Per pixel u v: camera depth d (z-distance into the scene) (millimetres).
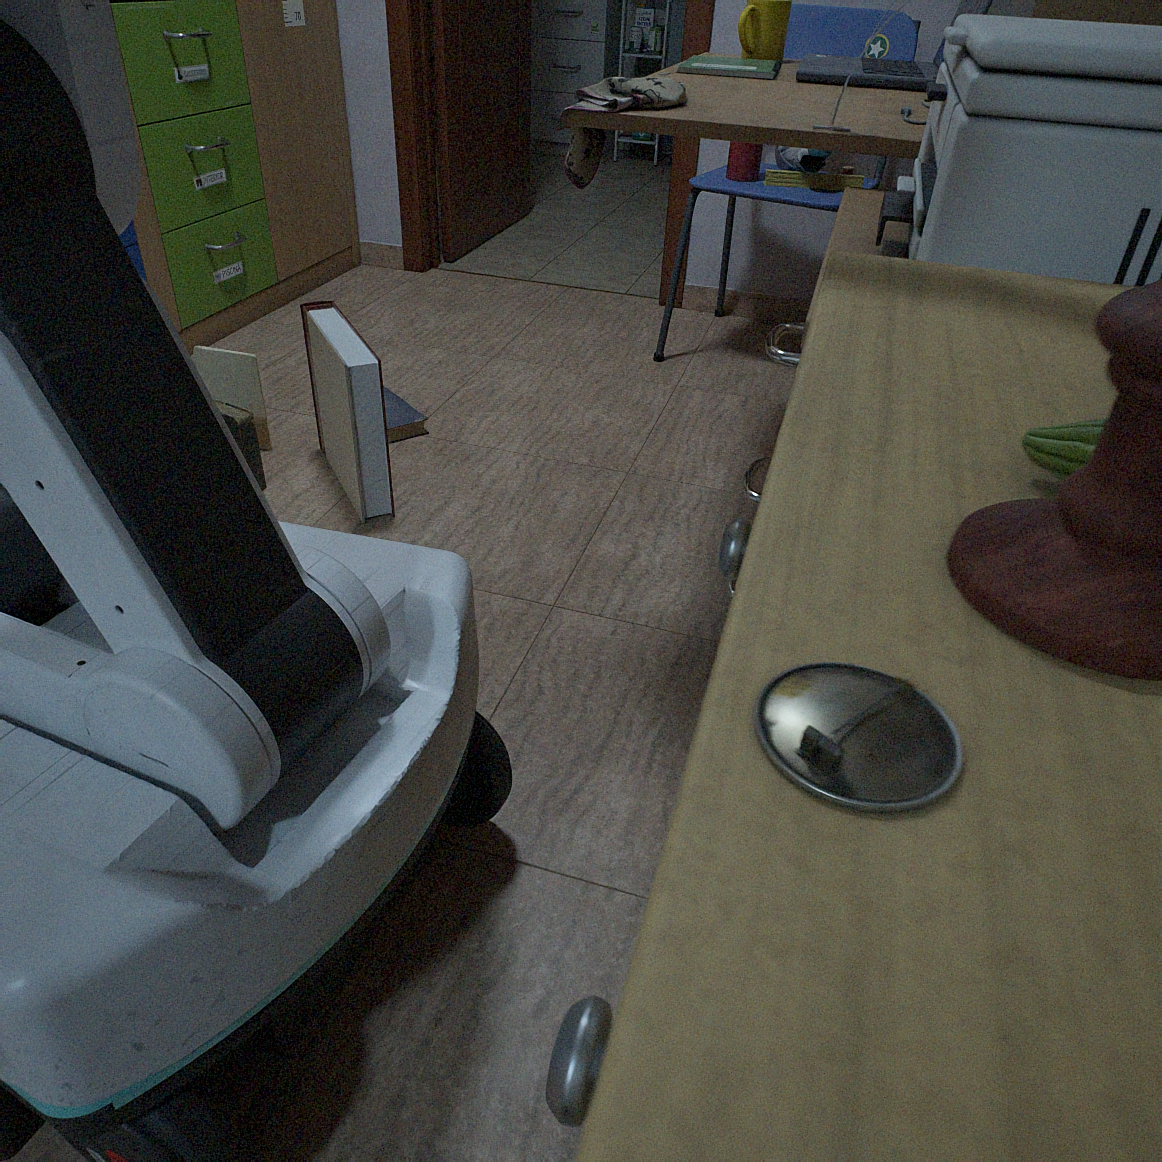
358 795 734
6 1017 543
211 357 1811
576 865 1074
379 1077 863
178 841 645
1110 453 220
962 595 242
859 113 1110
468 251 3217
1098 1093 135
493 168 3254
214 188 2265
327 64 2617
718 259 2691
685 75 1382
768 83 1341
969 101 522
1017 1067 138
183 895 598
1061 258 551
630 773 1199
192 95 2129
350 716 839
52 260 575
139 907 579
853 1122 131
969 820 178
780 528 267
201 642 645
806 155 2264
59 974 546
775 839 172
